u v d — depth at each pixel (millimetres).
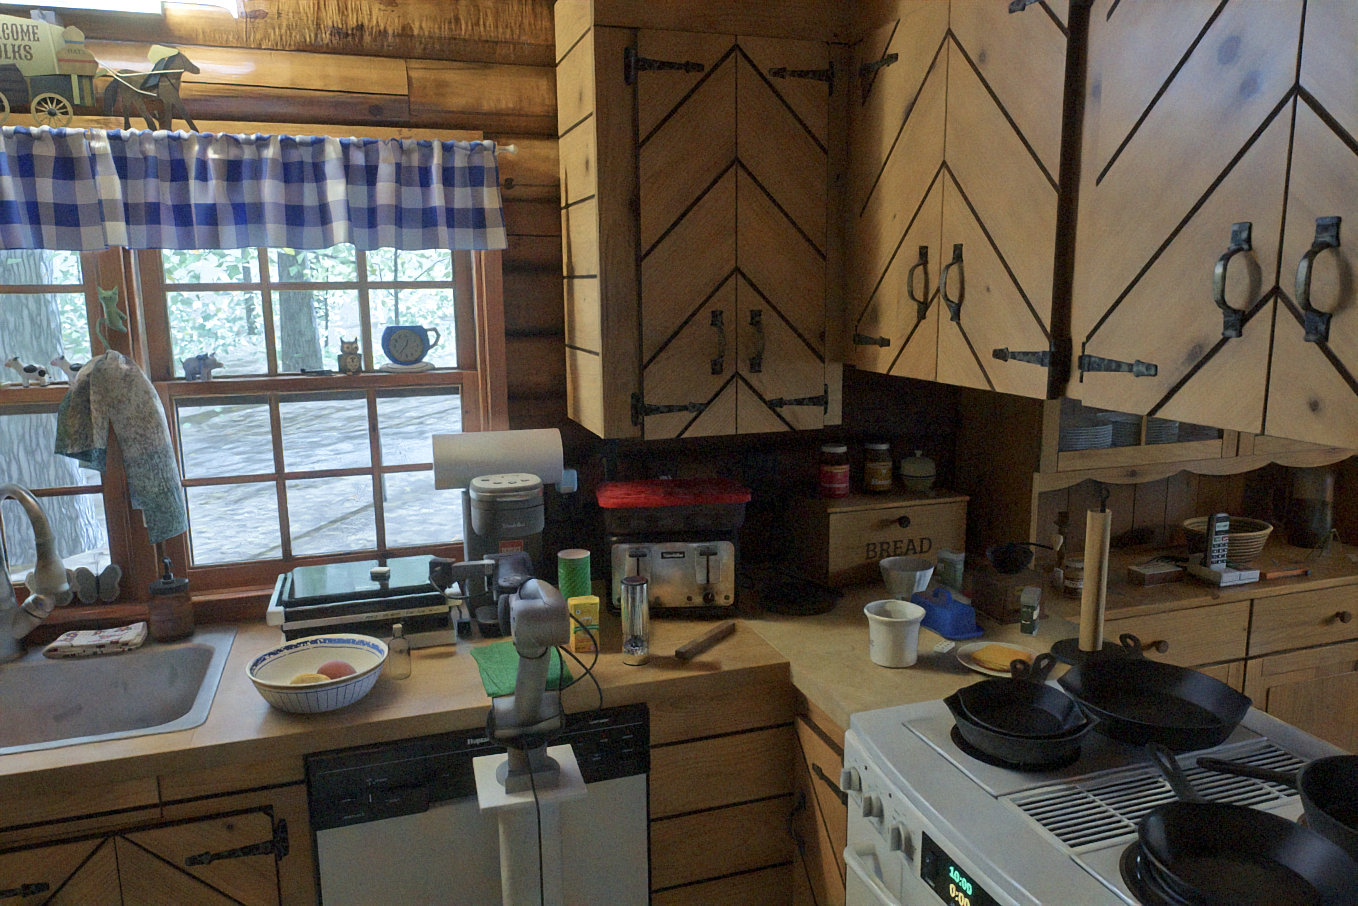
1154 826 1168
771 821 1944
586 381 2072
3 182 1782
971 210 1595
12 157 1814
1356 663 2668
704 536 2083
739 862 1936
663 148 1874
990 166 1539
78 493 2029
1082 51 1362
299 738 1592
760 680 1853
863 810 1464
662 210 1894
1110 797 1338
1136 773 1398
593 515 2380
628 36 1840
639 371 1958
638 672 1819
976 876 1215
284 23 1977
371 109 2059
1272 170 1069
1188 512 2929
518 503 1959
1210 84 1138
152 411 1944
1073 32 1357
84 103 1846
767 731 1906
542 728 1563
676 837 1880
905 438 2629
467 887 1728
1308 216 1033
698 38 1860
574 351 2168
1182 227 1196
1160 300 1231
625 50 1840
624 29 1835
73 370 1988
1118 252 1293
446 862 1708
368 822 1651
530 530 1980
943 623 1983
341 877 1651
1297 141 1039
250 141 1912
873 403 2553
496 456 2086
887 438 2614
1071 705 1468
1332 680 2641
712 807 1900
